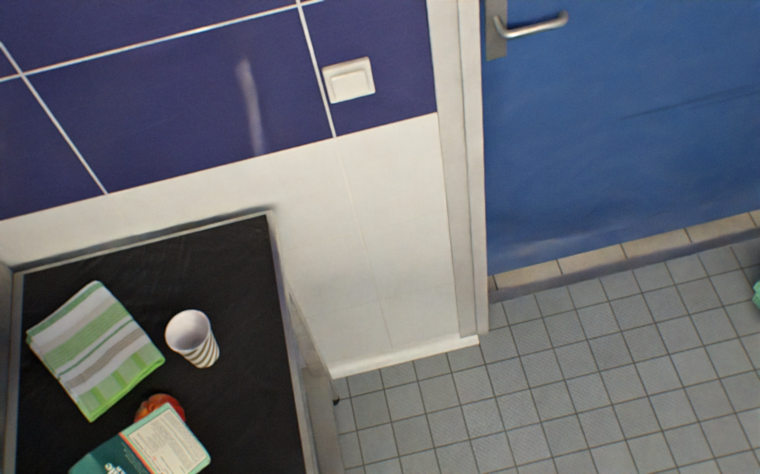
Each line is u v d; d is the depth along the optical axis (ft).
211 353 4.635
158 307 4.987
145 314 4.974
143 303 5.018
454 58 4.668
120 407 4.668
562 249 7.919
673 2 5.449
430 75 4.777
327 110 4.850
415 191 5.703
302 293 6.552
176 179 5.097
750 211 8.031
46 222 5.194
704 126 6.692
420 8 4.342
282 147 5.045
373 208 5.773
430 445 7.305
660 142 6.757
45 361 4.819
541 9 5.267
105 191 5.059
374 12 4.302
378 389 7.656
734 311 7.564
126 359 4.756
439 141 5.299
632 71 5.947
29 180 4.843
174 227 5.500
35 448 4.608
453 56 4.653
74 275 5.203
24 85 4.245
